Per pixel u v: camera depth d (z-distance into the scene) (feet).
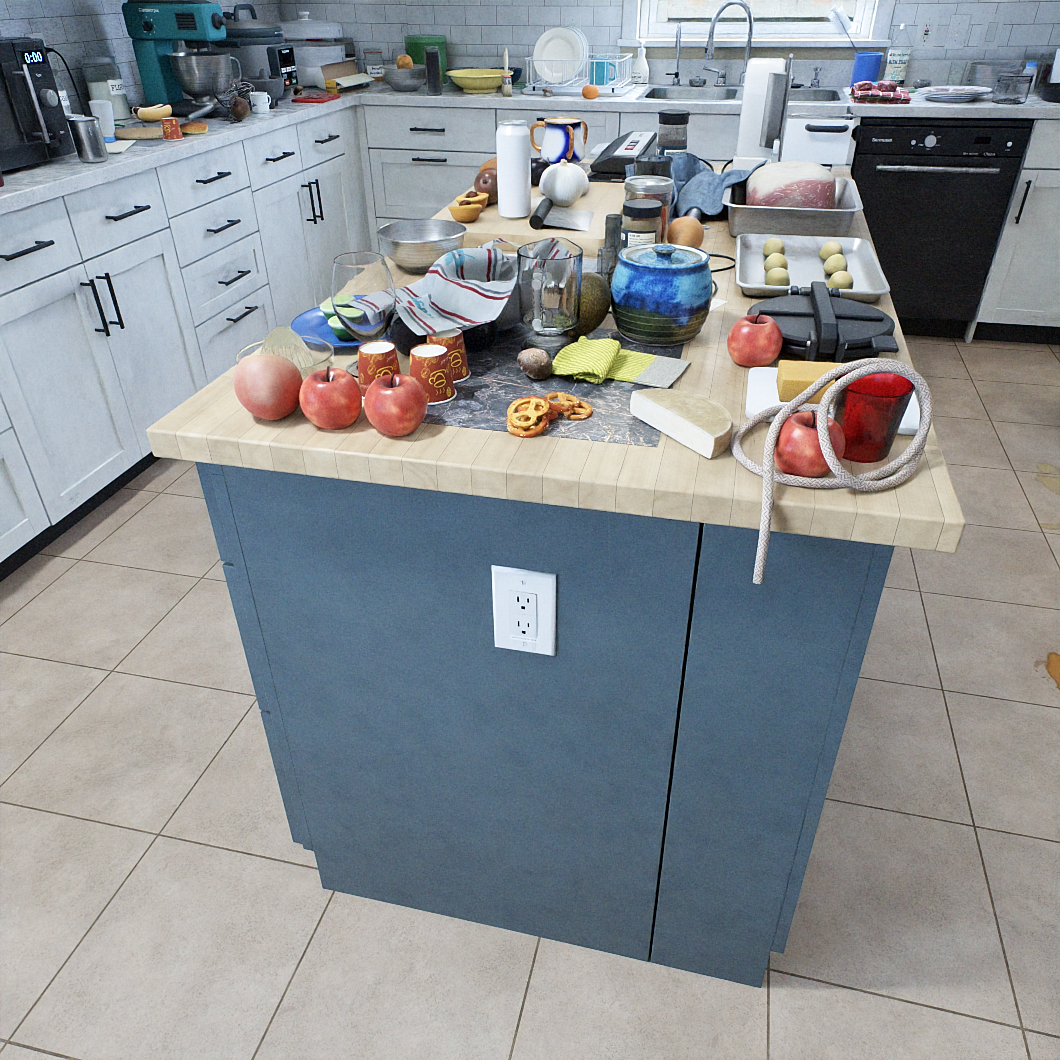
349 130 12.125
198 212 9.034
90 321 7.725
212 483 3.482
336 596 3.653
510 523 3.225
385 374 3.430
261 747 5.870
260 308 10.463
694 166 6.307
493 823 4.255
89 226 7.582
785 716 3.423
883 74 12.174
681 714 3.552
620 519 3.098
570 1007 4.393
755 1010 4.379
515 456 3.069
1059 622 6.947
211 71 9.937
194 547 7.923
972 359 11.602
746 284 4.466
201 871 5.070
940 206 11.163
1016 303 11.589
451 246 4.811
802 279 4.787
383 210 12.919
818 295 3.958
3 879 5.046
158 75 10.148
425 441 3.172
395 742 4.092
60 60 9.584
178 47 10.992
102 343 7.902
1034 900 4.892
